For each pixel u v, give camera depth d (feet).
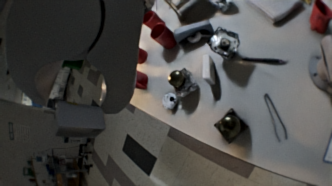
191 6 1.715
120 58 0.180
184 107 1.489
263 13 1.006
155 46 2.007
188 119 1.427
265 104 0.952
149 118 5.018
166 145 4.299
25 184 4.529
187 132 1.400
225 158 3.033
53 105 14.206
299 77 0.746
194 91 1.451
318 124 0.533
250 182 2.379
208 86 1.357
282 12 0.792
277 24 0.914
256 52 1.071
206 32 1.407
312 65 0.618
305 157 0.551
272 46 0.958
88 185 7.758
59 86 14.741
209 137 1.235
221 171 2.988
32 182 4.852
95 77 9.273
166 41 1.629
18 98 10.734
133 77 0.219
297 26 0.742
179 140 4.044
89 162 7.869
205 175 3.232
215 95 1.290
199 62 1.478
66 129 5.263
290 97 0.795
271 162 0.782
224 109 1.202
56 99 14.453
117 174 5.638
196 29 1.380
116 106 0.319
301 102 0.708
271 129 0.868
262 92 0.989
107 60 0.178
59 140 7.293
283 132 0.783
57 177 5.784
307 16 0.619
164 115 1.639
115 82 0.221
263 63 1.014
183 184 3.556
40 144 6.076
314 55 0.617
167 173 4.013
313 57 0.628
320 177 0.319
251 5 1.116
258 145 0.913
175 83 1.274
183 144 3.926
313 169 0.432
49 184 6.554
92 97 8.922
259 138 0.924
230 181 2.736
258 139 0.927
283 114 0.818
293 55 0.798
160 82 1.789
